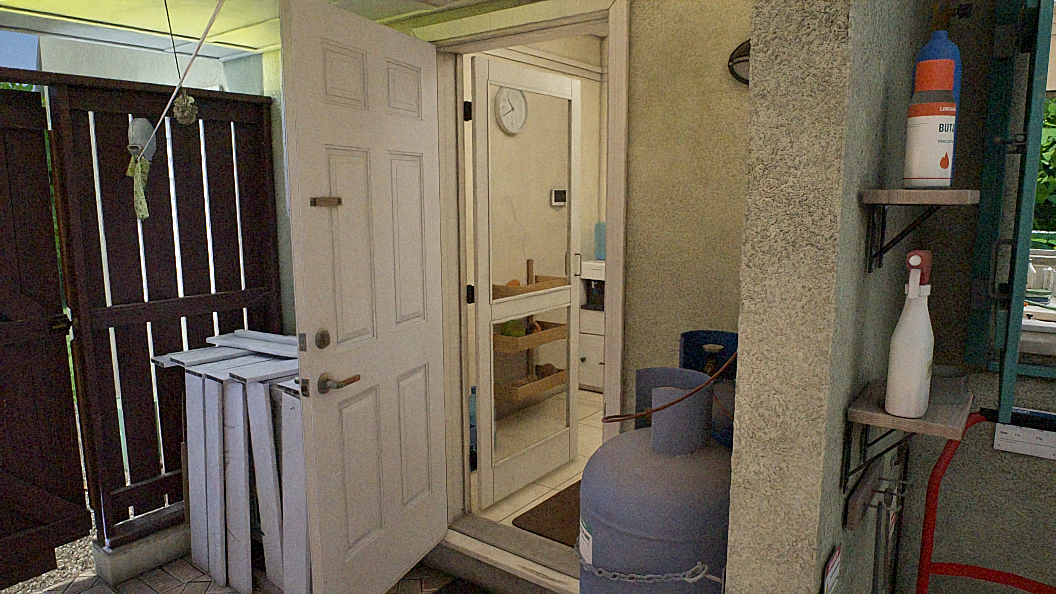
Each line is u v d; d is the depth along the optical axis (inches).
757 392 43.04
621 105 85.01
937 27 43.64
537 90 123.81
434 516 110.65
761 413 43.12
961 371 46.70
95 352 112.95
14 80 98.78
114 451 116.77
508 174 169.33
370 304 91.52
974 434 67.31
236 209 130.95
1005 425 65.25
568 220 136.74
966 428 61.73
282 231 133.79
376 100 89.45
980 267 63.07
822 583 44.74
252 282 135.11
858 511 47.82
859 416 43.87
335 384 81.61
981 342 63.78
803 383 41.20
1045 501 64.24
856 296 44.36
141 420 120.05
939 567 61.95
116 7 98.32
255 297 134.29
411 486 103.42
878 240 49.03
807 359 40.97
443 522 113.68
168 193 120.27
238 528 109.70
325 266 81.77
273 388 102.01
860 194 43.18
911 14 52.62
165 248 120.76
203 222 125.93
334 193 82.84
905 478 70.58
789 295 41.01
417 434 104.26
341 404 86.76
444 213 110.03
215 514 112.36
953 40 64.01
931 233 67.38
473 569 113.01
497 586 110.09
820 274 39.93
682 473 52.94
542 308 131.78
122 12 101.13
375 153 89.95
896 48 48.48
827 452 41.95
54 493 111.35
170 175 162.40
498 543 112.00
